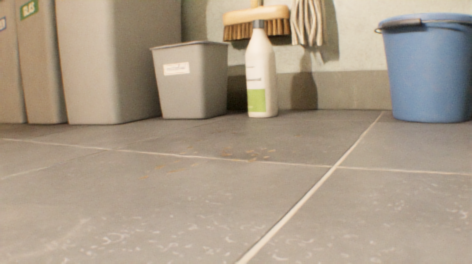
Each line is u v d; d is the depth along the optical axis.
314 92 1.056
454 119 0.655
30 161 0.523
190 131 0.754
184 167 0.440
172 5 1.151
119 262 0.203
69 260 0.203
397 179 0.332
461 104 0.647
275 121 0.836
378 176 0.348
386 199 0.281
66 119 1.156
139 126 0.904
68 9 0.972
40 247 0.220
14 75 1.248
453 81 0.633
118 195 0.337
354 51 0.987
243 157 0.478
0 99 1.351
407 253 0.189
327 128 0.684
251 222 0.259
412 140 0.515
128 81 0.996
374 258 0.190
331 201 0.290
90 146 0.638
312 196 0.306
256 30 0.903
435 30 0.615
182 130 0.783
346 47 0.997
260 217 0.268
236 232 0.243
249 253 0.213
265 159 0.458
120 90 0.970
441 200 0.263
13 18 1.198
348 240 0.216
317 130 0.667
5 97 1.320
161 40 1.117
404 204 0.266
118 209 0.298
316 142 0.550
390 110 0.943
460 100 0.644
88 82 0.986
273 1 1.083
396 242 0.205
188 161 0.472
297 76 1.074
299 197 0.306
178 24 1.191
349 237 0.220
